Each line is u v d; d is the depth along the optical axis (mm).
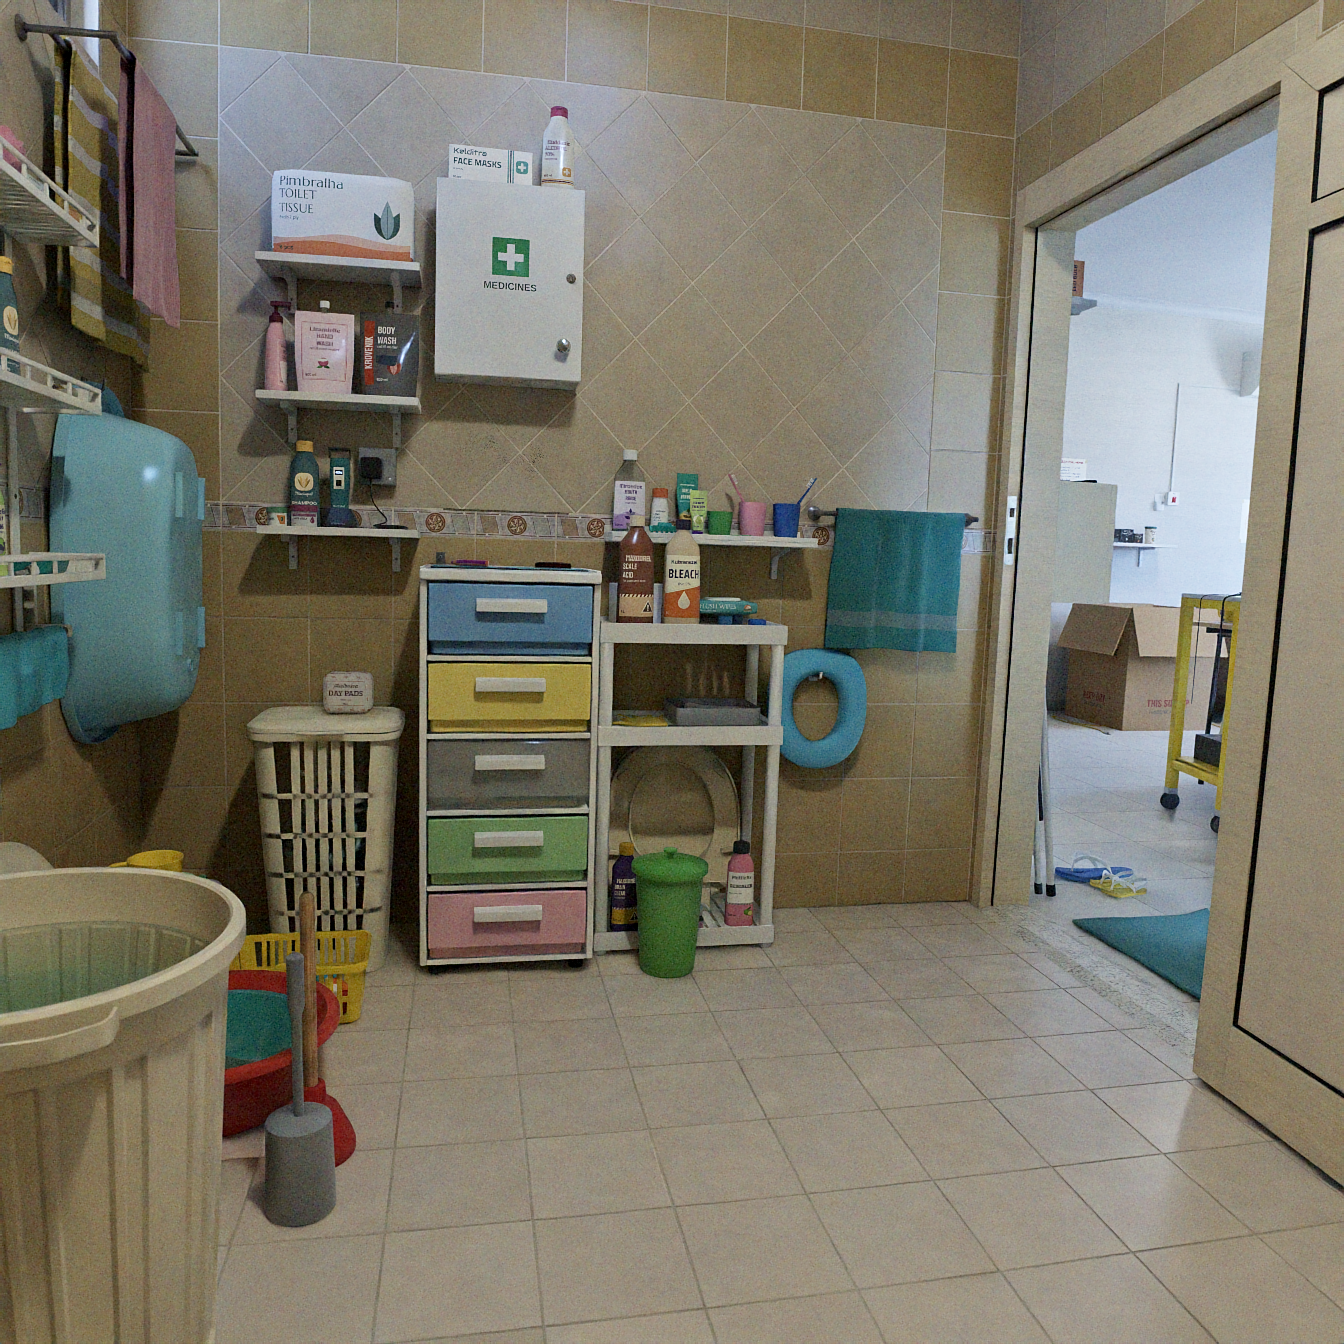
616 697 2602
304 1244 1362
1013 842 2796
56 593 1854
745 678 2634
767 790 2442
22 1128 890
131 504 1915
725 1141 1646
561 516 2520
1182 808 4045
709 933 2448
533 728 2221
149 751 2398
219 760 2432
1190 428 6653
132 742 2346
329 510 2305
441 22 2328
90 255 1838
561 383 2392
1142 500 6646
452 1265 1334
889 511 2628
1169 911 2815
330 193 2224
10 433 1676
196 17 2227
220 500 2364
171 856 2047
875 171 2567
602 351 2491
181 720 2404
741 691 2664
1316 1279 1337
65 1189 921
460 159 2268
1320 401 1608
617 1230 1418
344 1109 1701
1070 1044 2012
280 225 2217
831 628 2626
